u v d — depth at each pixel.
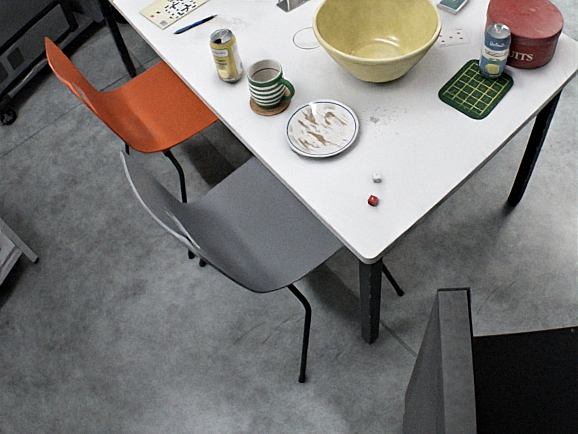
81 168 2.079
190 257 1.765
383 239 0.973
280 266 1.268
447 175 1.058
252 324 1.607
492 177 1.918
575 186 1.855
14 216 1.927
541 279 1.626
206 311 1.643
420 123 1.154
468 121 1.148
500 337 0.906
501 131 1.123
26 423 1.356
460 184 1.054
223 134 2.151
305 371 1.494
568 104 2.129
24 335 1.574
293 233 1.335
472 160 1.078
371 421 1.374
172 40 1.414
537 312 1.550
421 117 1.166
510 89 1.204
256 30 1.412
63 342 1.563
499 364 0.870
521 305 1.574
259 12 1.466
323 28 1.229
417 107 1.186
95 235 1.857
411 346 1.524
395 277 1.686
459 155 1.089
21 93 2.437
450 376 0.648
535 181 1.888
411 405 1.101
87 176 2.049
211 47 1.199
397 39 1.311
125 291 1.698
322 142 1.129
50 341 1.563
